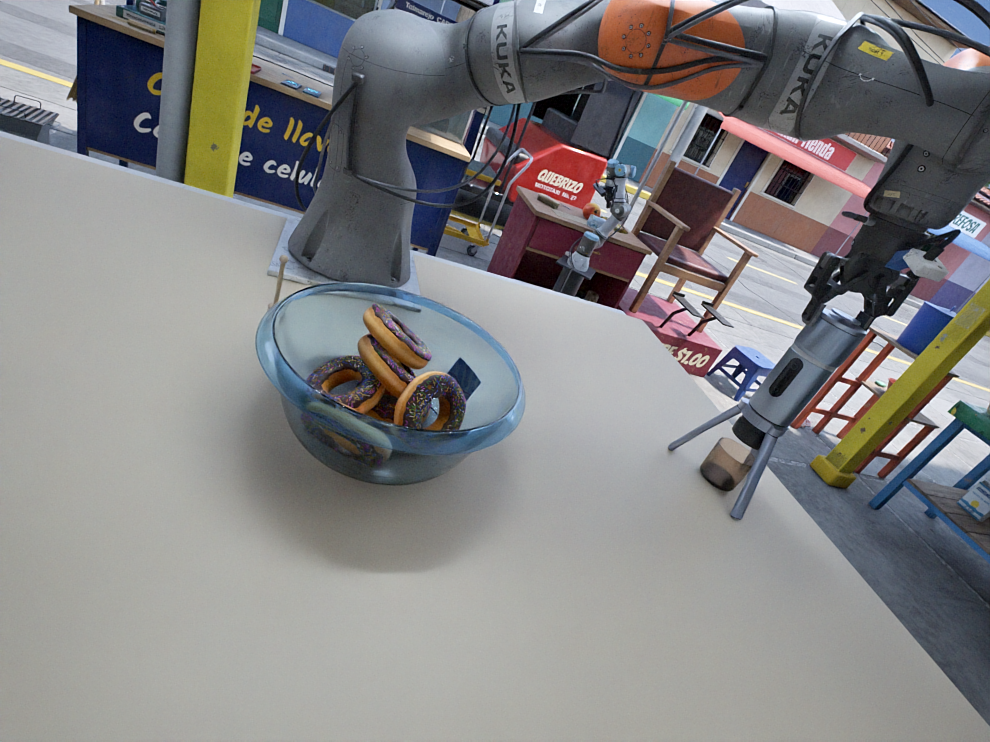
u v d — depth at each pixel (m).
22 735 0.320
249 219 1.042
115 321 0.652
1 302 0.606
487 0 4.100
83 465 0.479
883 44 0.590
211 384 0.626
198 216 0.969
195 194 1.041
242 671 0.392
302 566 0.479
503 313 1.140
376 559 0.515
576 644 0.522
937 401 6.300
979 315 2.682
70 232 0.772
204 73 1.440
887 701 0.621
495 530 0.607
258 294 0.828
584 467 0.779
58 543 0.417
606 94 4.651
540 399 0.895
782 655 0.617
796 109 0.638
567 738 0.443
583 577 0.599
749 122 0.695
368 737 0.388
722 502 0.845
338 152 0.877
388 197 0.915
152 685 0.364
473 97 0.832
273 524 0.504
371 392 0.627
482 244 4.140
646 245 3.765
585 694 0.482
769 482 0.964
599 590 0.592
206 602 0.423
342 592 0.474
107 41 2.247
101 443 0.505
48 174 0.886
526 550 0.600
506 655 0.484
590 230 3.184
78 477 0.468
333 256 0.930
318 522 0.525
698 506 0.809
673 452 0.920
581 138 4.819
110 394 0.557
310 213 0.948
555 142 4.883
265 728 0.369
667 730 0.484
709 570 0.694
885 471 3.596
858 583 0.803
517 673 0.474
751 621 0.645
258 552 0.474
